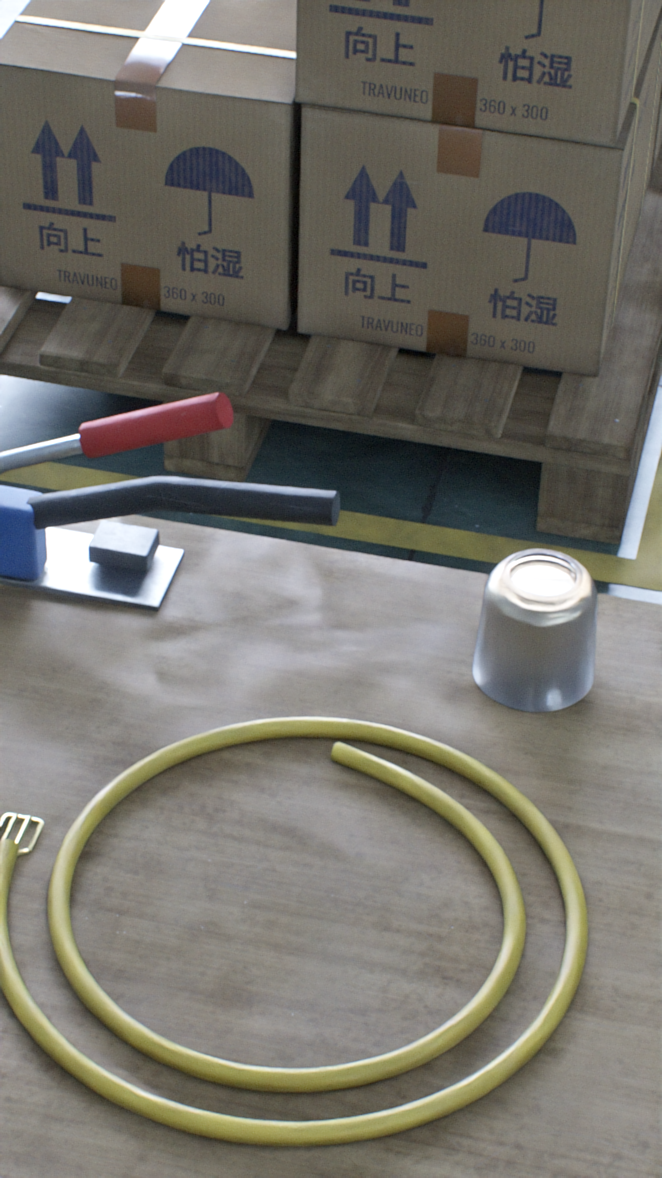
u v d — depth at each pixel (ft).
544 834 4.526
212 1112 4.049
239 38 9.227
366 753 4.683
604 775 4.707
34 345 9.460
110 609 5.057
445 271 9.116
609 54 8.419
